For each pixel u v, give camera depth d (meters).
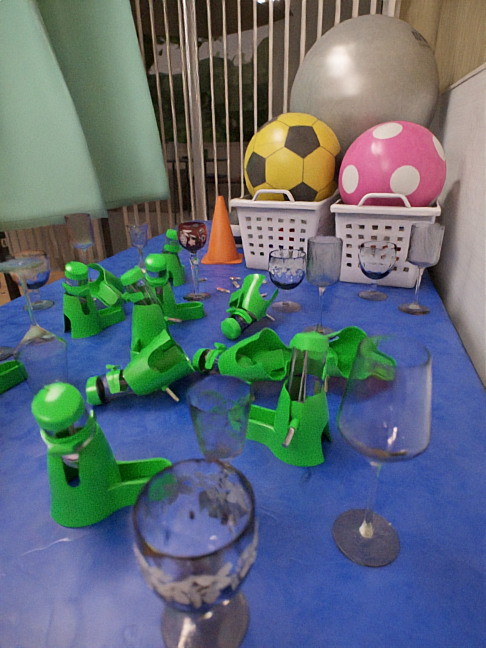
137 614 0.365
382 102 1.306
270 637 0.346
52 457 0.433
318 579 0.391
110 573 0.400
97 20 1.964
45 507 0.476
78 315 0.886
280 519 0.454
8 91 1.515
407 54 1.284
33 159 1.593
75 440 0.416
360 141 1.114
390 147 1.046
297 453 0.524
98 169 2.083
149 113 2.121
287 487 0.496
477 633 0.346
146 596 0.379
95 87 2.015
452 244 1.155
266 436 0.562
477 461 0.532
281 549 0.420
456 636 0.344
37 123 1.561
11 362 0.746
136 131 2.123
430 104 1.377
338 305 1.050
